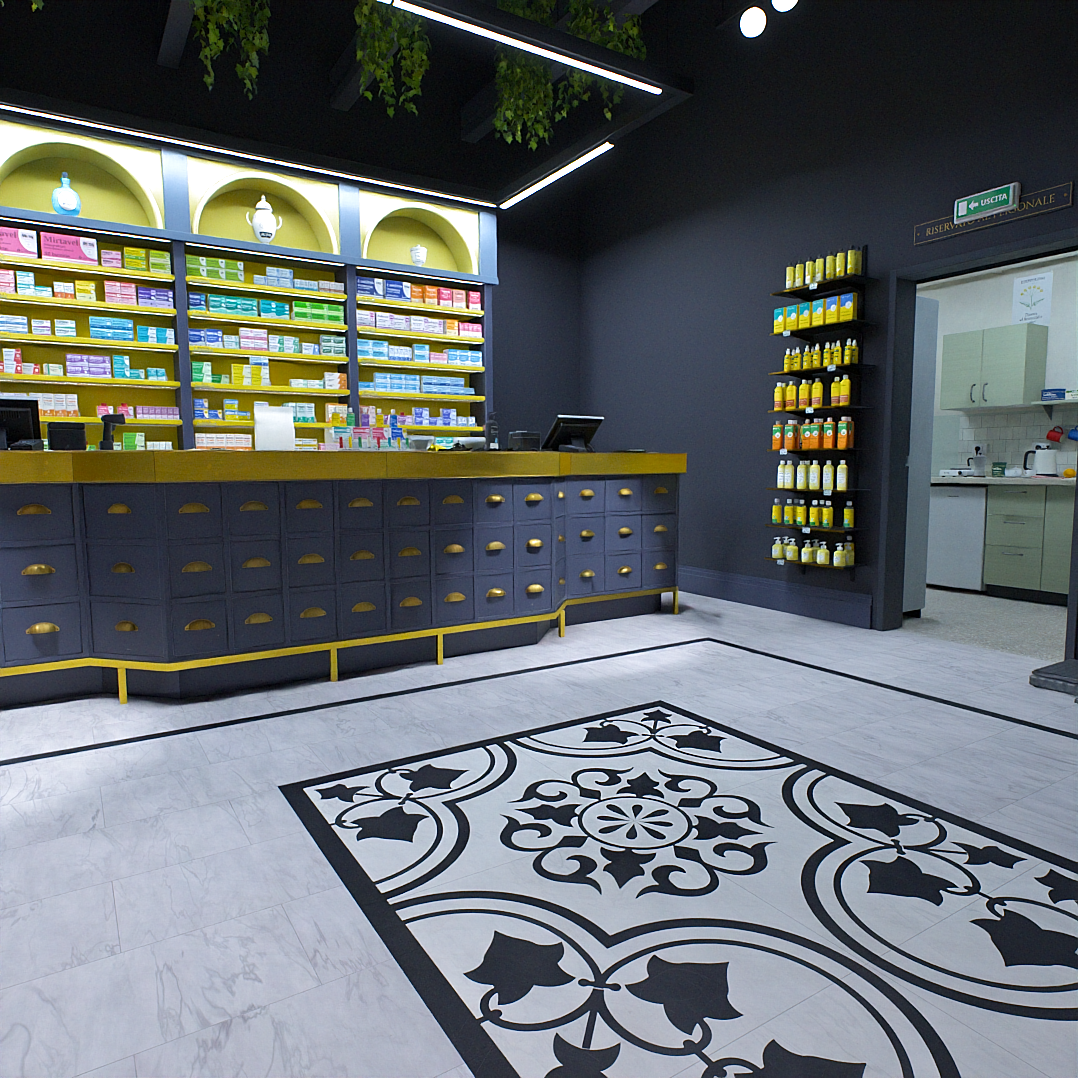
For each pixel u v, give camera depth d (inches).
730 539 220.79
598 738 111.62
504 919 67.40
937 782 95.69
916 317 185.09
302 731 115.20
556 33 146.63
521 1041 53.15
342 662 146.48
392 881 73.63
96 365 188.14
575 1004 56.76
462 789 94.37
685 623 191.24
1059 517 208.31
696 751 106.39
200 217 206.98
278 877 74.45
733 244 213.39
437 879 73.95
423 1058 51.68
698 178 223.28
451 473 149.55
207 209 207.75
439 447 180.46
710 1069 50.61
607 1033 53.86
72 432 137.01
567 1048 52.49
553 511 164.67
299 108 219.28
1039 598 216.26
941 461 257.37
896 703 127.05
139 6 196.23
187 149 204.77
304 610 137.55
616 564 190.48
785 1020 55.02
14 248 177.47
